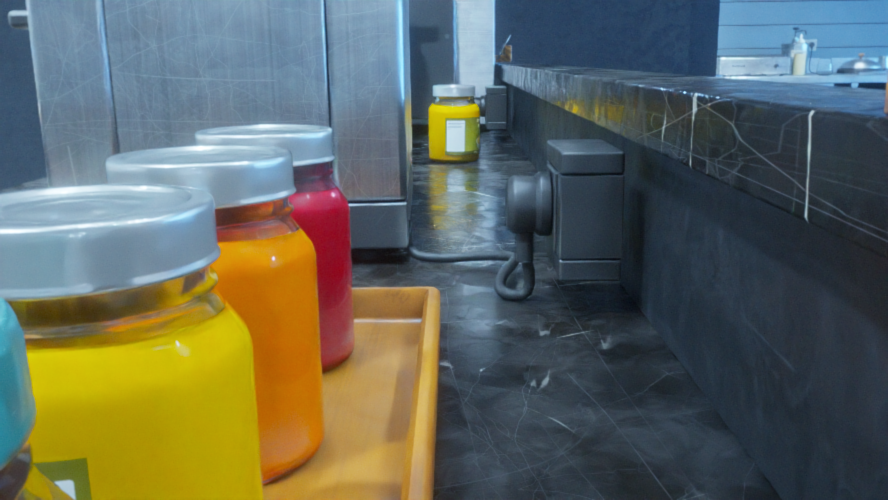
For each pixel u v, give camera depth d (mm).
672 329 421
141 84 576
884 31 5762
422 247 665
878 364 216
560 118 850
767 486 291
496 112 1458
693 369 385
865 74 5204
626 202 530
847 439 234
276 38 572
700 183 370
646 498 284
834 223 206
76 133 583
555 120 892
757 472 301
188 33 570
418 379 327
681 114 344
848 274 232
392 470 289
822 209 213
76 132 583
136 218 167
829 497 246
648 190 469
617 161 456
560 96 729
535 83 947
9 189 1005
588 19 3475
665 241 433
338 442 311
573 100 651
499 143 1451
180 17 567
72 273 162
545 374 396
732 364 330
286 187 276
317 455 301
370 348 411
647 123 404
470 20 1647
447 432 337
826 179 211
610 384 383
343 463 295
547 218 483
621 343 437
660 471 303
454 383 387
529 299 519
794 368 270
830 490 245
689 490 289
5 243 158
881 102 239
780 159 240
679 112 347
